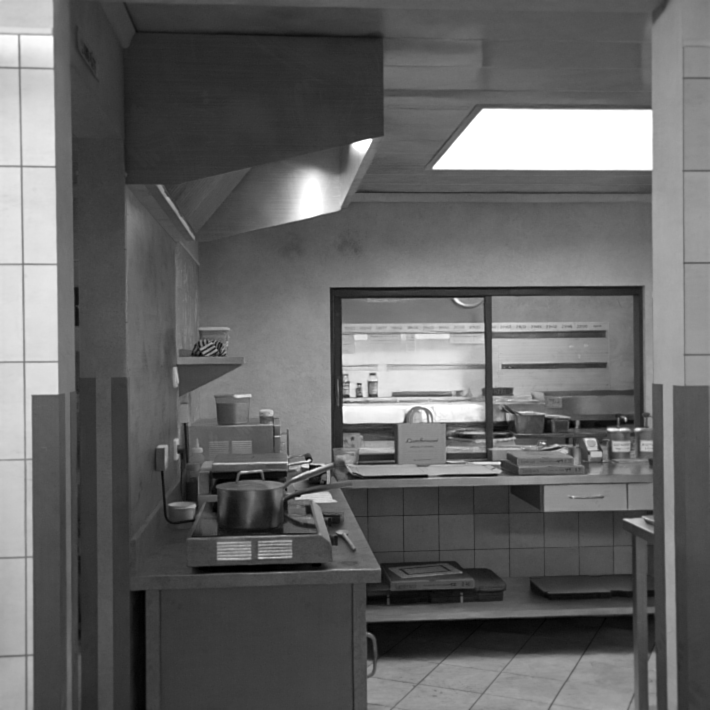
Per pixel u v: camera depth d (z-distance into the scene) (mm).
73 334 1562
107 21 2346
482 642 4874
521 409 7475
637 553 3450
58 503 1446
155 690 2619
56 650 1446
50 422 1445
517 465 4678
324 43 2624
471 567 5258
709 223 1534
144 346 2907
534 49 2772
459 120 3602
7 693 1442
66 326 1510
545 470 4637
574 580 5014
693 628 1532
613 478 4607
